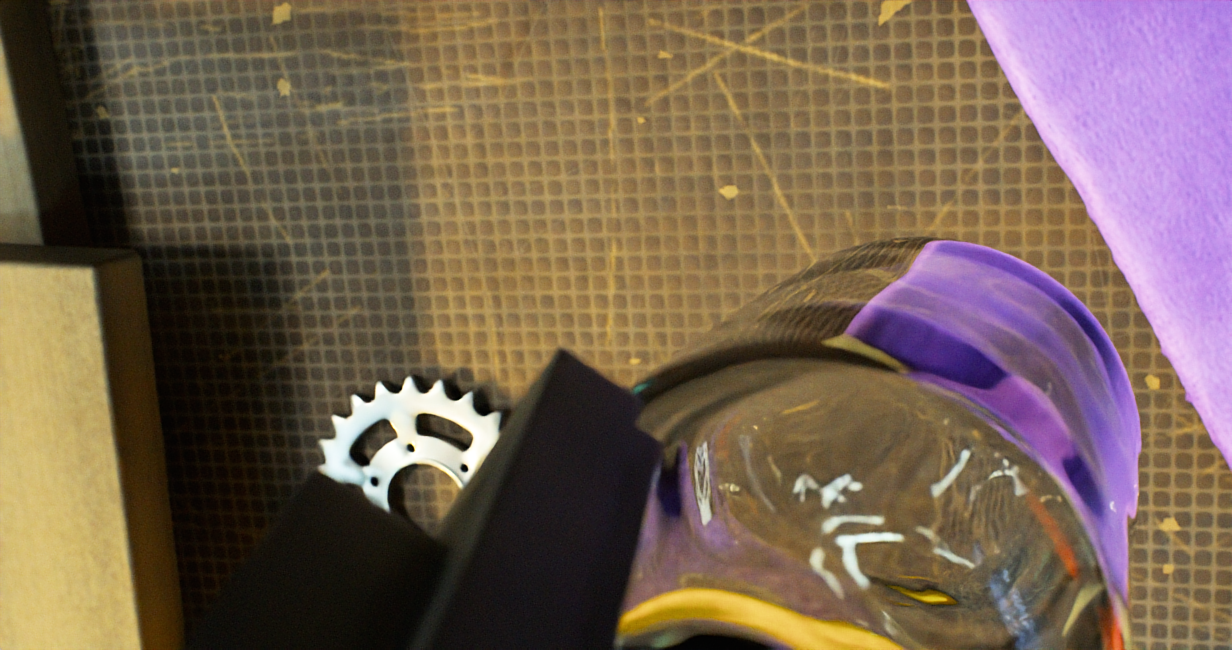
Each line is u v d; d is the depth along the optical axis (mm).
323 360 447
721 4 388
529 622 57
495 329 429
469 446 442
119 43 435
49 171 437
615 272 415
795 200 397
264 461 461
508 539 61
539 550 62
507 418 436
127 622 436
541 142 410
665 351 418
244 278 446
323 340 445
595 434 74
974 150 381
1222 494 389
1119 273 380
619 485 71
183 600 484
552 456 70
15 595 444
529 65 405
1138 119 323
